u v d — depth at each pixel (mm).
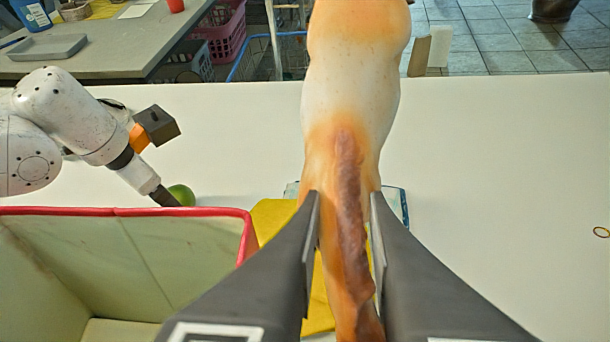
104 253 392
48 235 382
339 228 137
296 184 710
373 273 567
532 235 614
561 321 509
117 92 1118
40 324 415
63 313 447
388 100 174
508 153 762
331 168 155
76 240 380
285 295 86
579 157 735
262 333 75
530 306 528
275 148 848
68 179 836
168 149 883
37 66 1292
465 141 803
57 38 1423
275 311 81
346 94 167
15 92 450
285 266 97
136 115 594
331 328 520
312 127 175
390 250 104
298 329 94
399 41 166
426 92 958
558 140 777
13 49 1351
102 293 453
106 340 479
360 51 165
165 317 481
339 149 157
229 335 74
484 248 605
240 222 336
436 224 649
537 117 840
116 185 805
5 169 392
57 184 827
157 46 1318
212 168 817
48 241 387
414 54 2542
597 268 561
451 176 730
